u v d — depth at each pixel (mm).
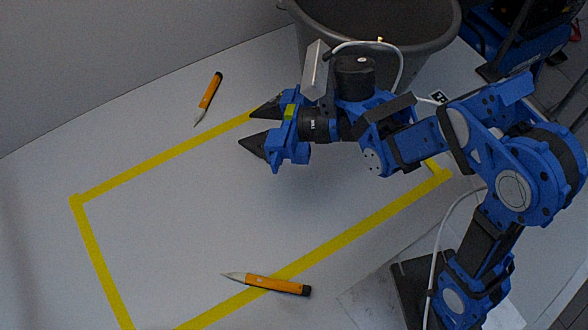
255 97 851
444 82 915
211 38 873
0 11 518
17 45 585
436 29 755
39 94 692
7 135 705
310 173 760
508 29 1570
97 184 719
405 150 469
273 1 892
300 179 752
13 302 582
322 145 796
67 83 720
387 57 615
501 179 334
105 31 690
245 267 657
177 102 833
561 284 660
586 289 1505
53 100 726
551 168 293
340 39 611
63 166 734
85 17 639
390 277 652
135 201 706
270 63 908
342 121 599
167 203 709
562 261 686
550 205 301
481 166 364
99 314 593
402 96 531
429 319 571
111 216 687
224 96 848
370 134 530
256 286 635
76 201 696
